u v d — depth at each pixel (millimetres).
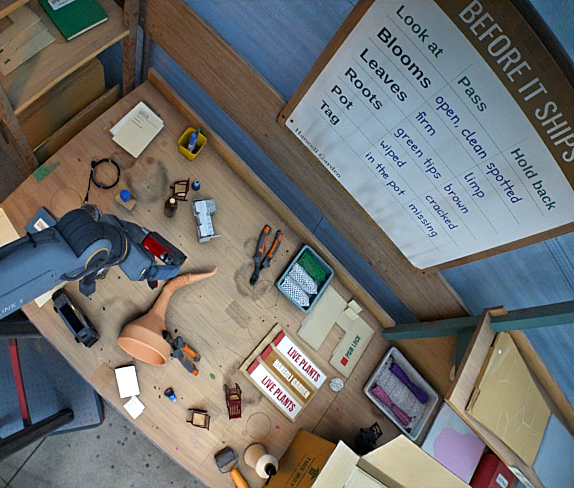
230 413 1063
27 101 834
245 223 1223
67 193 1014
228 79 1012
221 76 1022
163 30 1027
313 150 985
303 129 951
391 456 790
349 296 1314
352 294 1321
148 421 966
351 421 1208
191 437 1001
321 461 914
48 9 887
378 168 877
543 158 574
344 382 1232
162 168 1152
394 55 640
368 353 1293
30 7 879
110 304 1001
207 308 1112
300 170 1103
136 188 1105
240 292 1164
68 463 1514
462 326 973
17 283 395
